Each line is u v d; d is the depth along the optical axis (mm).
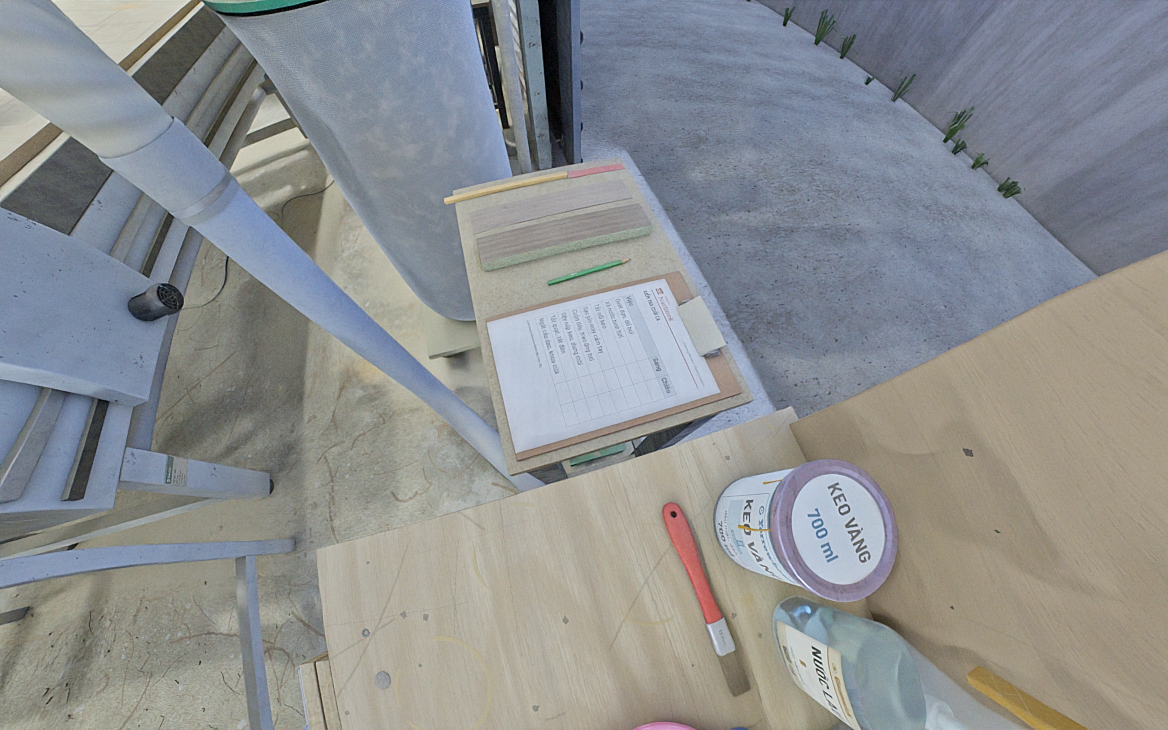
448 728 257
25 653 889
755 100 2146
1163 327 93
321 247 1598
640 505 332
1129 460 106
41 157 597
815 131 2013
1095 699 130
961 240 1656
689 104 2085
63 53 223
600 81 2206
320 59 393
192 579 1003
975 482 174
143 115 264
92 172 664
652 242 526
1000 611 164
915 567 230
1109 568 117
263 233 447
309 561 1052
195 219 358
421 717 260
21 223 490
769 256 1547
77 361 524
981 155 1918
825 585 194
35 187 571
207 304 1486
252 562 872
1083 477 119
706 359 444
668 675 275
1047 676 144
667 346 451
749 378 1305
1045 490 135
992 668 171
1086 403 114
